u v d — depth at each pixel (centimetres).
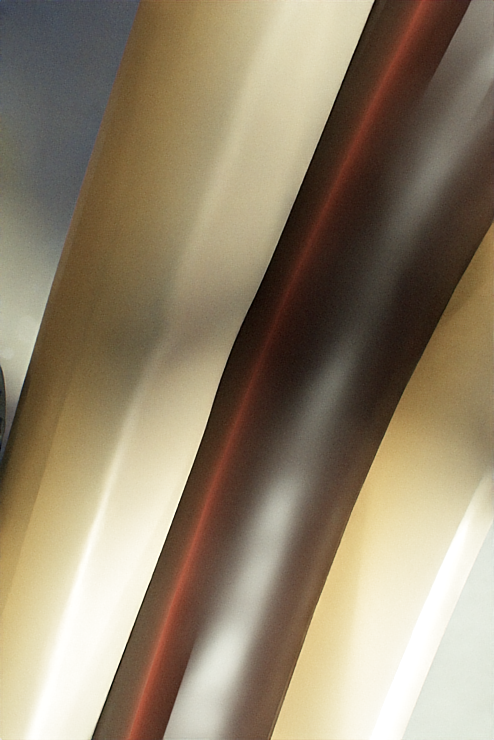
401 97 8.2
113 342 8.9
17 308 25.3
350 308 9.2
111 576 9.9
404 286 9.2
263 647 10.5
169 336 8.8
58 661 9.7
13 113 24.8
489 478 10.1
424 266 9.1
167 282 8.5
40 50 24.3
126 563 10.0
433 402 10.4
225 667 10.4
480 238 9.2
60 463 9.5
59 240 24.6
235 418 9.9
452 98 8.1
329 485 10.1
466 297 9.9
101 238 8.9
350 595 11.0
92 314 9.1
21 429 10.1
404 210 8.7
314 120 8.5
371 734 10.9
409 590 10.7
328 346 9.4
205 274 8.7
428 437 10.4
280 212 9.0
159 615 10.5
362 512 10.9
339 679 11.1
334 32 7.9
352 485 10.4
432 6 7.8
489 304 9.8
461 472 10.3
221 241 8.6
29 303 25.1
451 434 10.3
